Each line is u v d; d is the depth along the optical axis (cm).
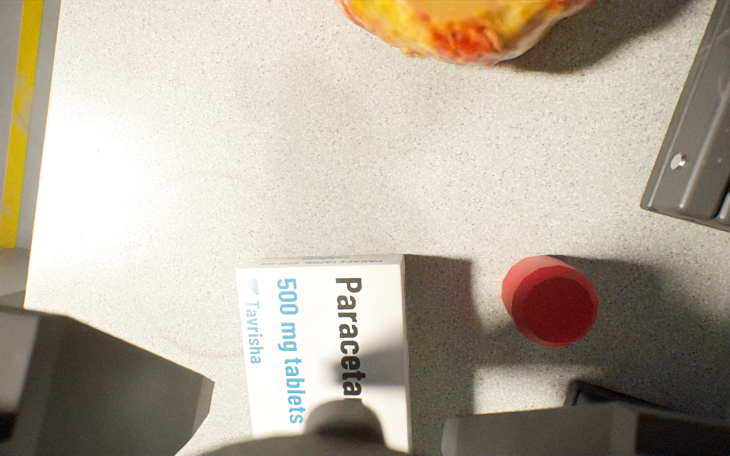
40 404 6.5
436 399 17.3
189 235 17.9
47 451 6.8
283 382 15.8
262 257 17.5
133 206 18.1
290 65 16.2
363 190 16.5
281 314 15.4
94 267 18.8
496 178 15.7
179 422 11.1
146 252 18.3
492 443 10.5
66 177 18.4
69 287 19.1
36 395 6.4
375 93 15.9
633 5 14.3
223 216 17.5
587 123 15.0
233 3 16.2
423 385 17.3
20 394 6.1
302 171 16.8
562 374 16.4
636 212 15.2
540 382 16.6
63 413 7.0
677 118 14.0
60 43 17.5
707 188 12.4
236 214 17.4
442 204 16.2
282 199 17.1
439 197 16.2
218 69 16.7
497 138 15.5
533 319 13.5
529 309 13.5
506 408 17.0
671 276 15.3
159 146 17.5
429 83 15.6
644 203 14.6
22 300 77.7
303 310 15.3
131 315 18.9
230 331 18.3
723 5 13.3
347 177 16.6
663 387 15.9
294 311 15.3
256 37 16.3
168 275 18.3
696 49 14.2
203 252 17.9
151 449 9.9
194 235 17.9
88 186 18.3
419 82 15.6
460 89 15.5
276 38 16.2
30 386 6.2
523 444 9.3
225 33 16.4
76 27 17.3
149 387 9.4
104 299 19.0
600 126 15.0
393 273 14.6
